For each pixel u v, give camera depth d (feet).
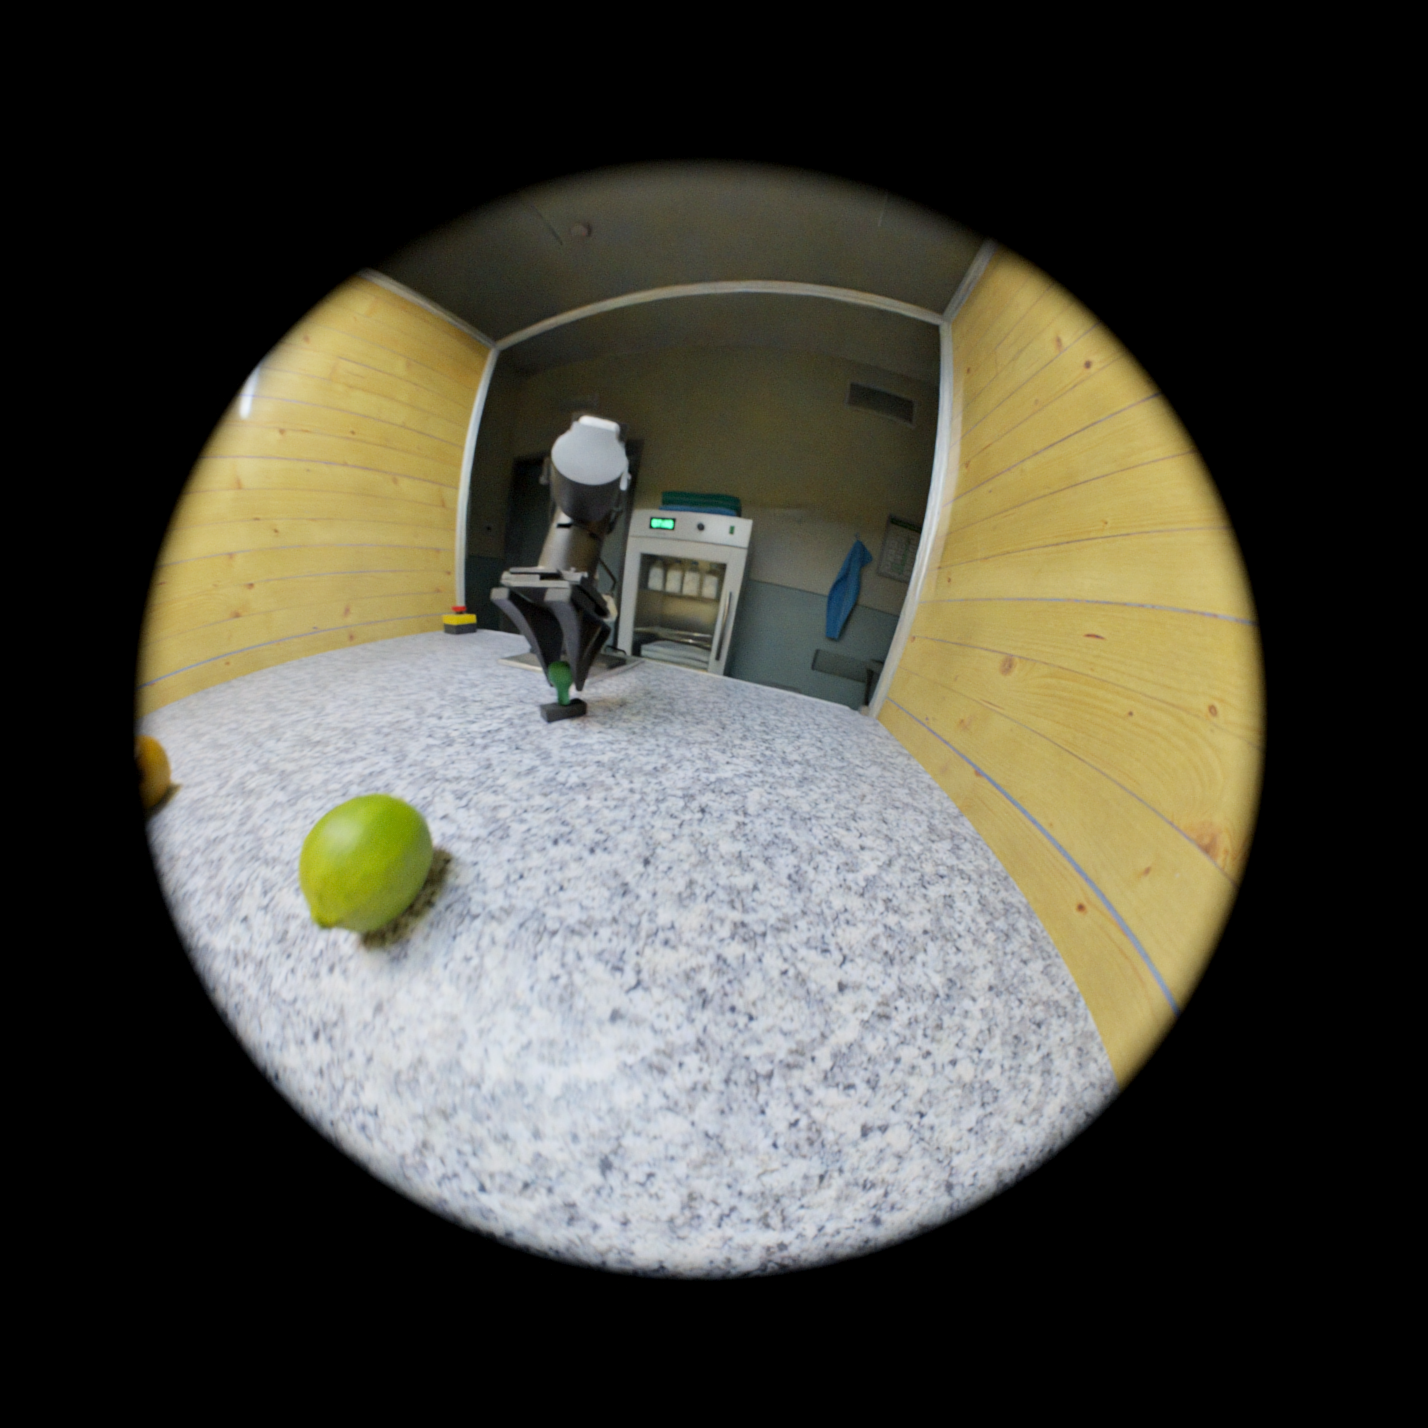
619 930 0.346
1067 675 0.427
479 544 5.585
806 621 5.525
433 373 0.831
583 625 0.826
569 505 0.591
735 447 4.424
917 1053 0.181
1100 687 0.323
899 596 4.866
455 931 0.266
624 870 0.447
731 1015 0.256
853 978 0.303
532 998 0.228
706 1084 0.175
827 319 2.169
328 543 0.867
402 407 0.823
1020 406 0.367
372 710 0.683
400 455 1.049
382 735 0.589
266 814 0.211
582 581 0.647
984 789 0.681
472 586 5.856
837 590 5.026
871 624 5.224
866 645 5.409
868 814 0.704
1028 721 0.554
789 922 0.396
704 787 0.718
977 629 0.833
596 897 0.388
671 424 4.414
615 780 0.678
